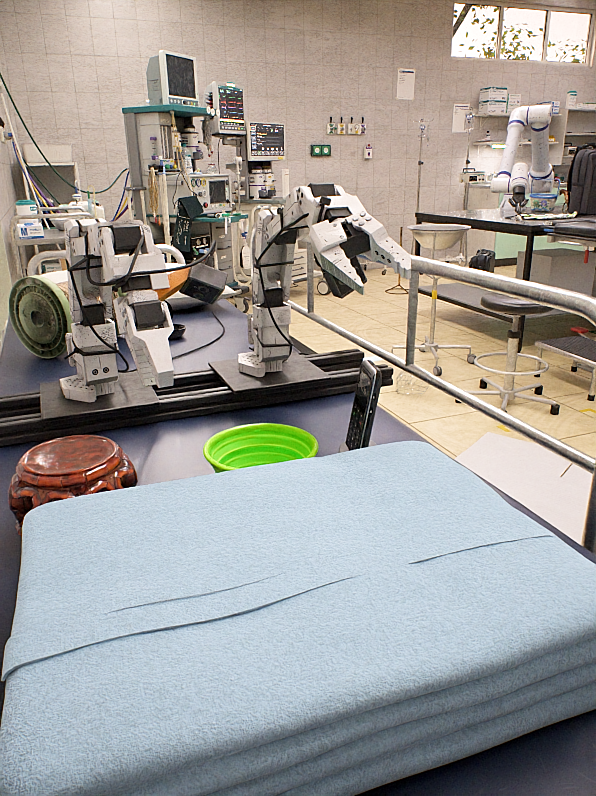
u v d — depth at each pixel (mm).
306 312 1314
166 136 4522
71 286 811
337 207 696
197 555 448
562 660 384
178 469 765
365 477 555
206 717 319
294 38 6145
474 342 4244
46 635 372
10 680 347
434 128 6992
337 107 6520
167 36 5738
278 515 496
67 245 784
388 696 339
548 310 2858
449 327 4643
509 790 370
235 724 318
